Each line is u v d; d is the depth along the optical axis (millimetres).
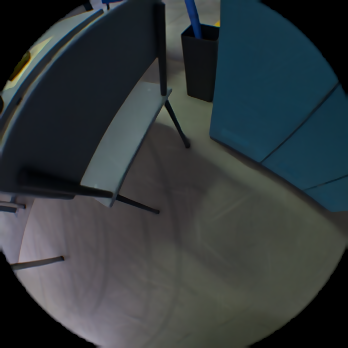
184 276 755
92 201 915
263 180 822
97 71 188
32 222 942
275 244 728
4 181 105
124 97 306
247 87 401
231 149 882
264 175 827
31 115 118
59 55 114
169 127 962
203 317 671
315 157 436
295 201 765
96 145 290
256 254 733
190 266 766
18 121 104
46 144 161
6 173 106
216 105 570
